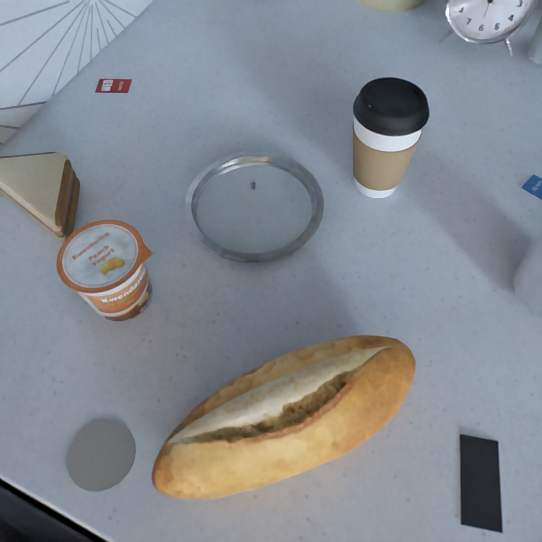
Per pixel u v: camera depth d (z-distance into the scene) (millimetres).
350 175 533
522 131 565
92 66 642
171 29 684
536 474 369
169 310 449
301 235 479
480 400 400
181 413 398
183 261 477
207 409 345
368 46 656
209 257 479
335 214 505
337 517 356
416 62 636
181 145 562
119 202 518
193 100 603
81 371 419
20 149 563
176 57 650
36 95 586
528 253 423
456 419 392
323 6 708
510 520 353
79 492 368
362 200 514
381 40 663
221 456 327
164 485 335
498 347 424
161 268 473
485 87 608
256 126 577
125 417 397
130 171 542
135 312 435
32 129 580
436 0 712
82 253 401
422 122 432
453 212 504
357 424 343
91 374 417
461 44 655
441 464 374
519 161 540
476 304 447
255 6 711
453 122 575
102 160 551
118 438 387
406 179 529
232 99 603
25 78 564
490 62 634
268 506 361
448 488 365
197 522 356
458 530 350
